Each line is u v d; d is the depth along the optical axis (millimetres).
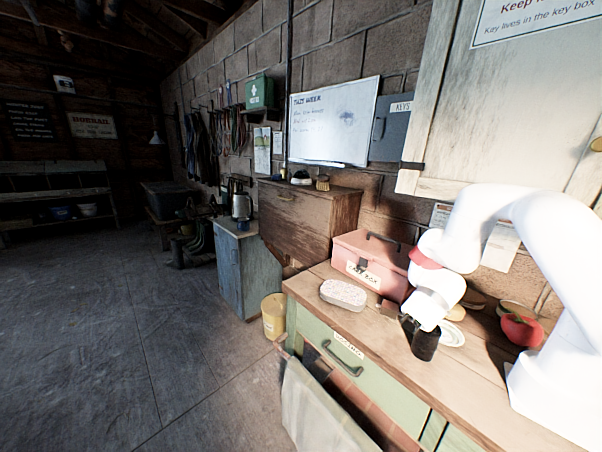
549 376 409
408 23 809
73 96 2829
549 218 298
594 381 367
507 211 396
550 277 313
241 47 1608
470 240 436
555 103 435
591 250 276
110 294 1960
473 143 541
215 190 2515
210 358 1414
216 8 1718
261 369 1359
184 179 3464
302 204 1076
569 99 421
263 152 1652
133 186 3625
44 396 1166
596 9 381
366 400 974
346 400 968
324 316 659
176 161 3601
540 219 305
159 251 2773
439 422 471
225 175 2280
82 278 2167
